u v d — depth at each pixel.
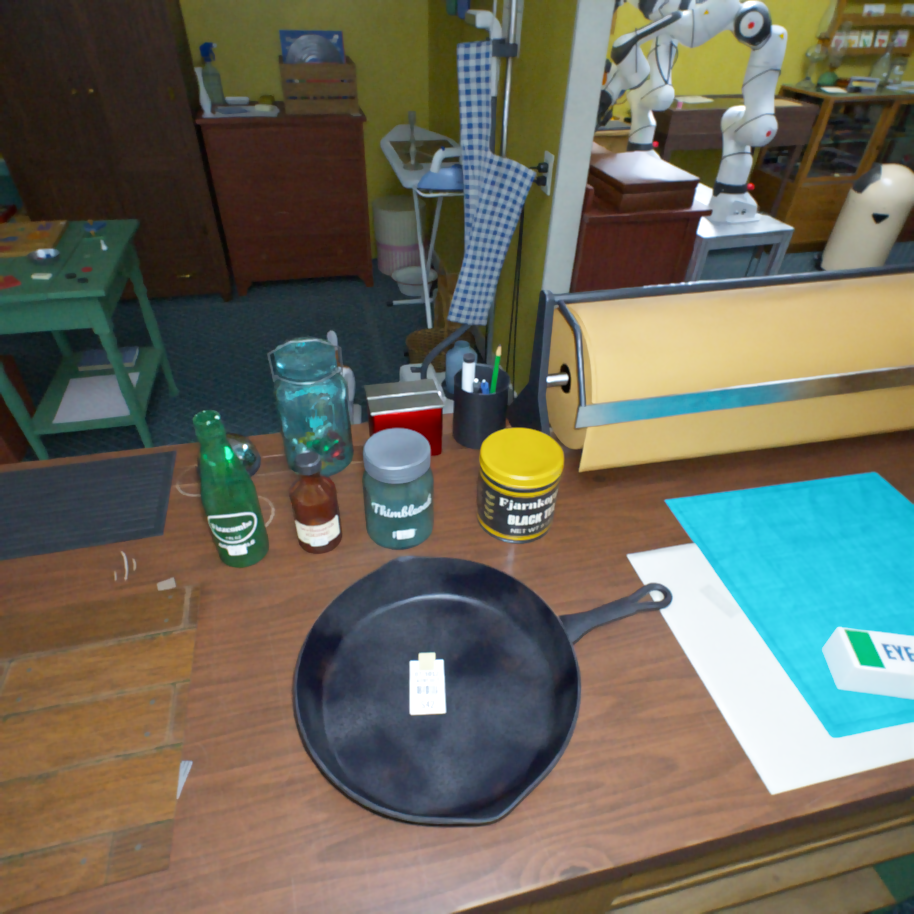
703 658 0.629
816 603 0.687
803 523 0.787
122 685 0.587
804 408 0.822
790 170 3.746
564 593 0.690
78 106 2.694
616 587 0.699
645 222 1.984
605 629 0.654
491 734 0.556
